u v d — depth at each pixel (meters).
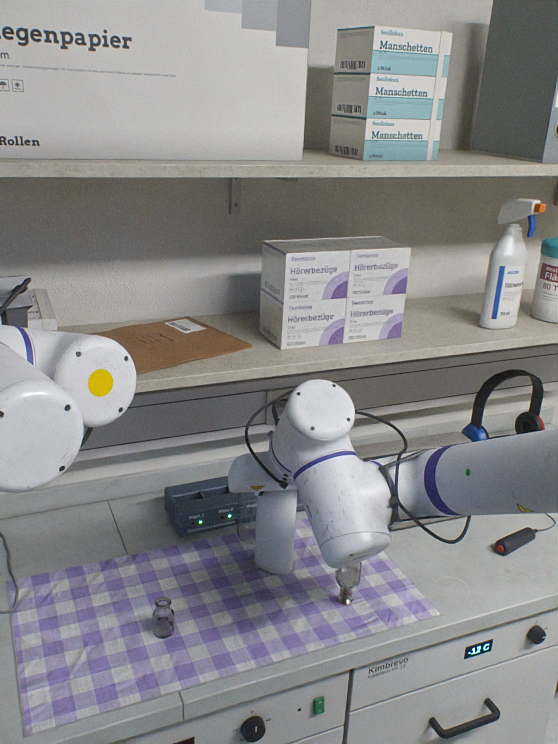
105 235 1.375
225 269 1.498
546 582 1.370
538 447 0.827
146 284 1.441
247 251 1.503
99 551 1.391
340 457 1.024
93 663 1.126
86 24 0.998
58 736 1.003
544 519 1.573
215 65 1.091
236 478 1.192
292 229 1.527
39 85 0.998
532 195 1.751
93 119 1.043
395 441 1.689
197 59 1.076
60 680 1.092
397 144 1.271
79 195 1.331
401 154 1.282
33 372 0.624
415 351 1.366
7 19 0.956
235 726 1.153
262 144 1.166
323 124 1.472
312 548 1.429
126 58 1.034
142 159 1.092
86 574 1.324
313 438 1.006
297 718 1.205
